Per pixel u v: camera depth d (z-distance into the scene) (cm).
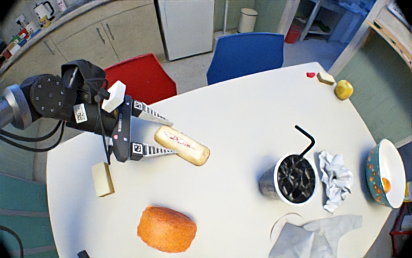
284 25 139.3
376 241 62.5
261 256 23.7
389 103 60.5
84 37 84.3
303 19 193.7
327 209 26.4
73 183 29.3
